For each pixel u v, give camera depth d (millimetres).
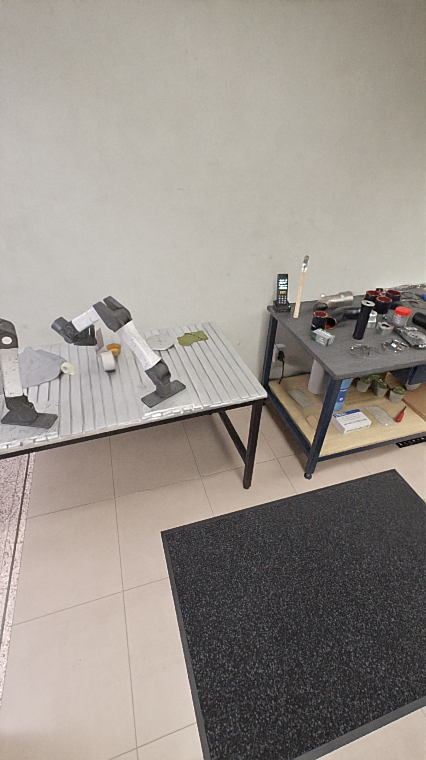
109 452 2156
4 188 1440
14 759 1129
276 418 2439
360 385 2356
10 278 1643
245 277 2003
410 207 2056
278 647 1373
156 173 1568
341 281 2221
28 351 1716
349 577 1590
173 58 1361
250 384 1579
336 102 1618
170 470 2056
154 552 1666
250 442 1728
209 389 1542
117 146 1469
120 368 1656
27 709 1222
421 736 1192
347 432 2043
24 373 1602
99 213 1594
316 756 1147
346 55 1524
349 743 1174
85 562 1622
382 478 2038
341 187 1861
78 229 1607
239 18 1351
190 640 1384
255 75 1468
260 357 2394
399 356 1652
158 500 1893
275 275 2053
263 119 1570
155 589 1536
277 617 1456
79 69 1301
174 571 1592
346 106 1640
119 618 1445
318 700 1252
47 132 1377
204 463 2104
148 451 2170
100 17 1241
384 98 1669
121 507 1854
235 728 1190
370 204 1968
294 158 1705
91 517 1804
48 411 1386
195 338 1892
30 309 1752
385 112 1707
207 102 1473
